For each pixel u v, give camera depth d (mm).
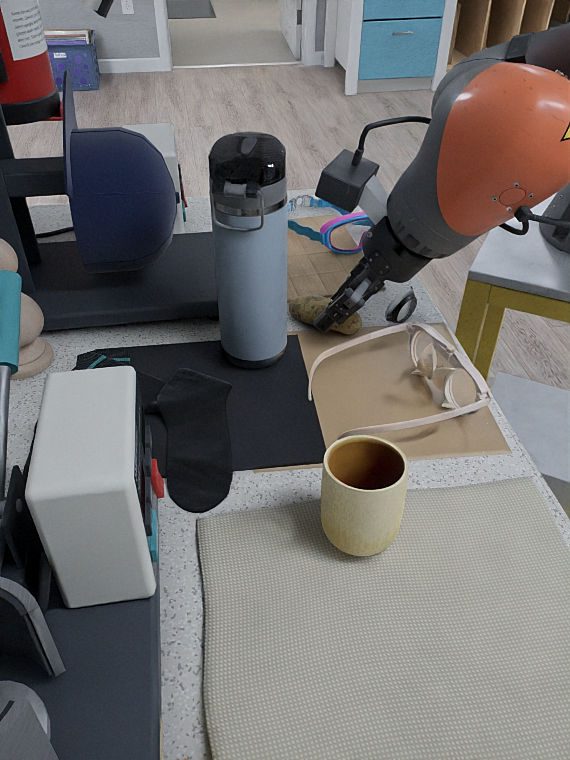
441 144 618
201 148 3447
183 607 550
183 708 488
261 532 605
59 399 491
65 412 480
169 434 698
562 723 477
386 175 3181
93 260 805
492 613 543
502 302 1022
